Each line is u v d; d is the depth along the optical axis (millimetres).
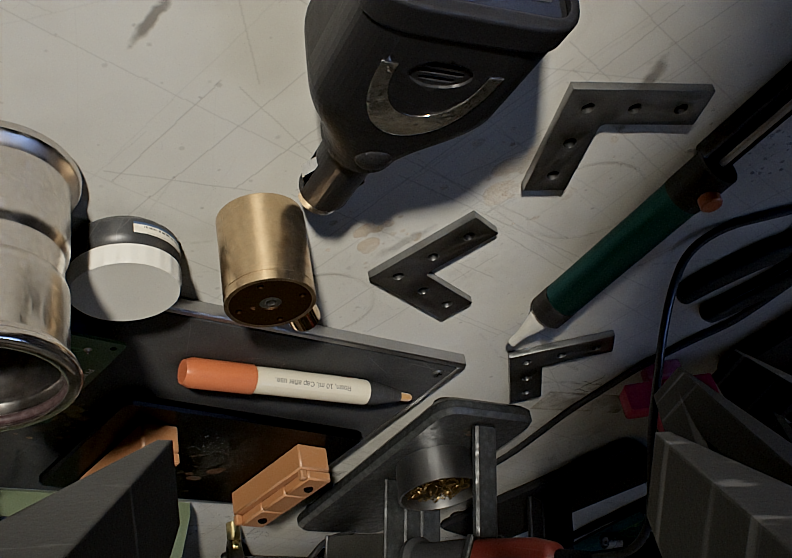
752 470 90
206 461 554
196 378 463
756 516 81
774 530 78
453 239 434
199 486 581
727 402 234
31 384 337
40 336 296
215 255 419
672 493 97
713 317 533
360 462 641
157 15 307
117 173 365
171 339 455
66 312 322
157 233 385
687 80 380
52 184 338
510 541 543
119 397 492
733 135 410
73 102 332
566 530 752
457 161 395
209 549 726
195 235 405
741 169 437
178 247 397
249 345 472
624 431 679
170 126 349
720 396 236
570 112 376
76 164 357
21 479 549
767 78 388
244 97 344
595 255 457
